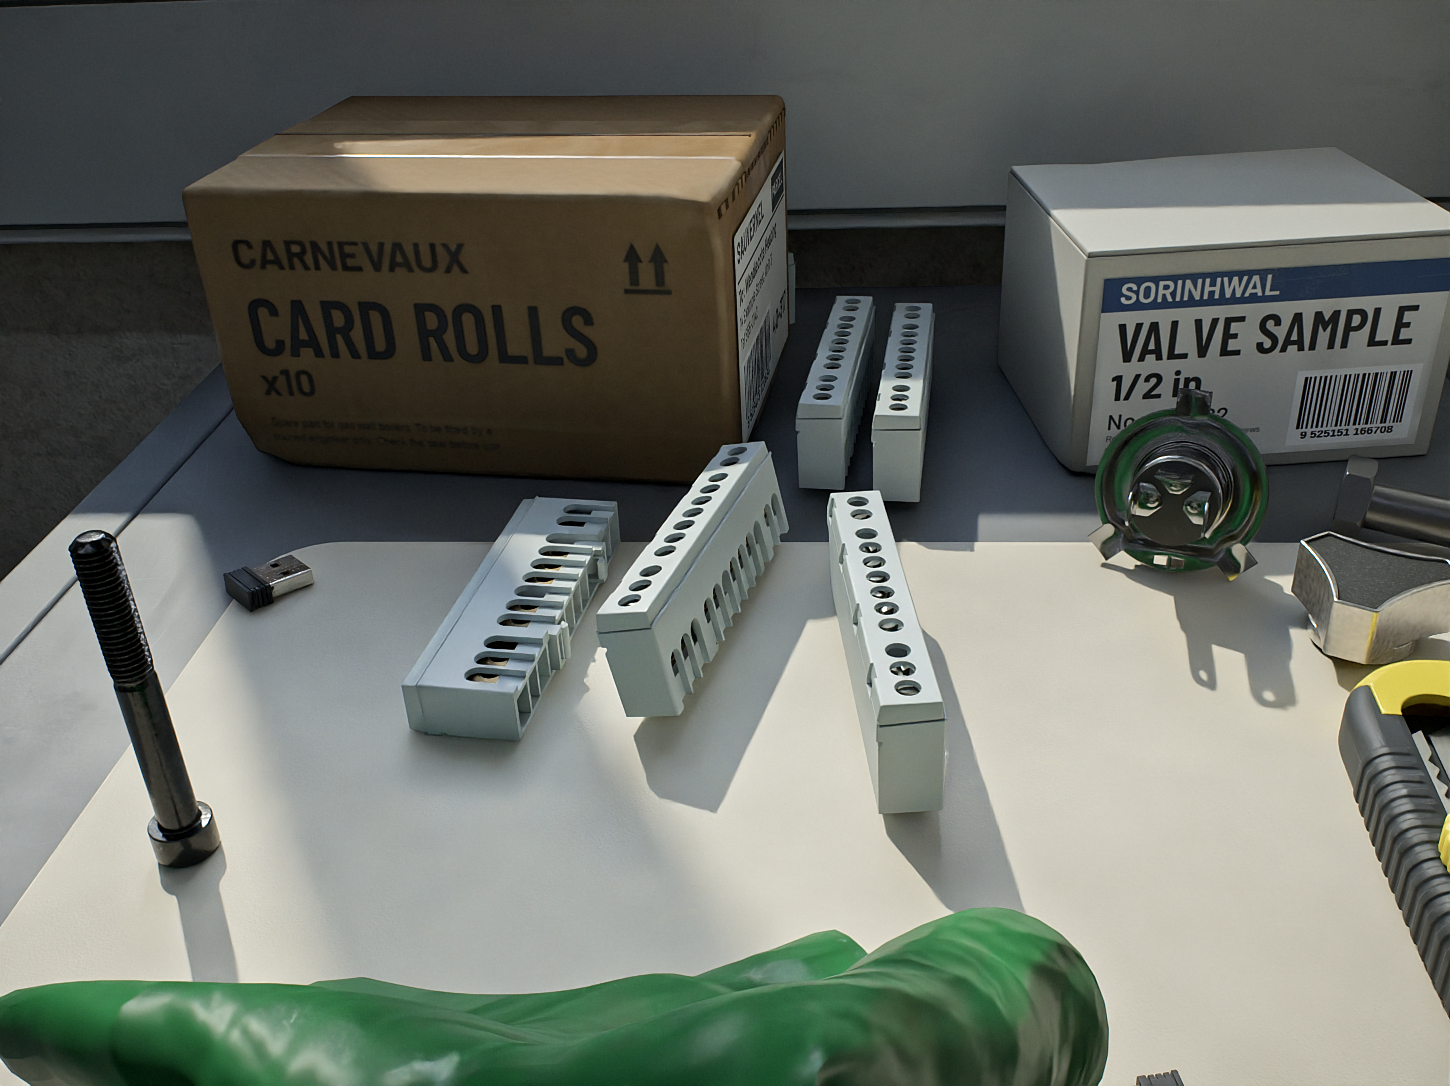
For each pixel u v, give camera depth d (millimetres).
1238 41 484
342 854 282
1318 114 494
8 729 327
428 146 425
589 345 399
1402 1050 230
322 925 265
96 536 248
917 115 505
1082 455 409
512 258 390
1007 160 511
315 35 507
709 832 283
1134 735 305
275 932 264
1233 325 390
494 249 390
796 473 423
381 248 395
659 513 405
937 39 491
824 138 512
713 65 501
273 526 408
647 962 254
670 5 492
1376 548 330
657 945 257
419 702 311
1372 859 269
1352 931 253
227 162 533
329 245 398
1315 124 496
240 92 519
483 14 498
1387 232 381
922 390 399
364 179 398
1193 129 500
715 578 331
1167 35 485
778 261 471
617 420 410
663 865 276
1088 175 441
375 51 508
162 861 279
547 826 287
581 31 499
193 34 510
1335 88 490
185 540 403
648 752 307
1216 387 399
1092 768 296
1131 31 485
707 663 335
